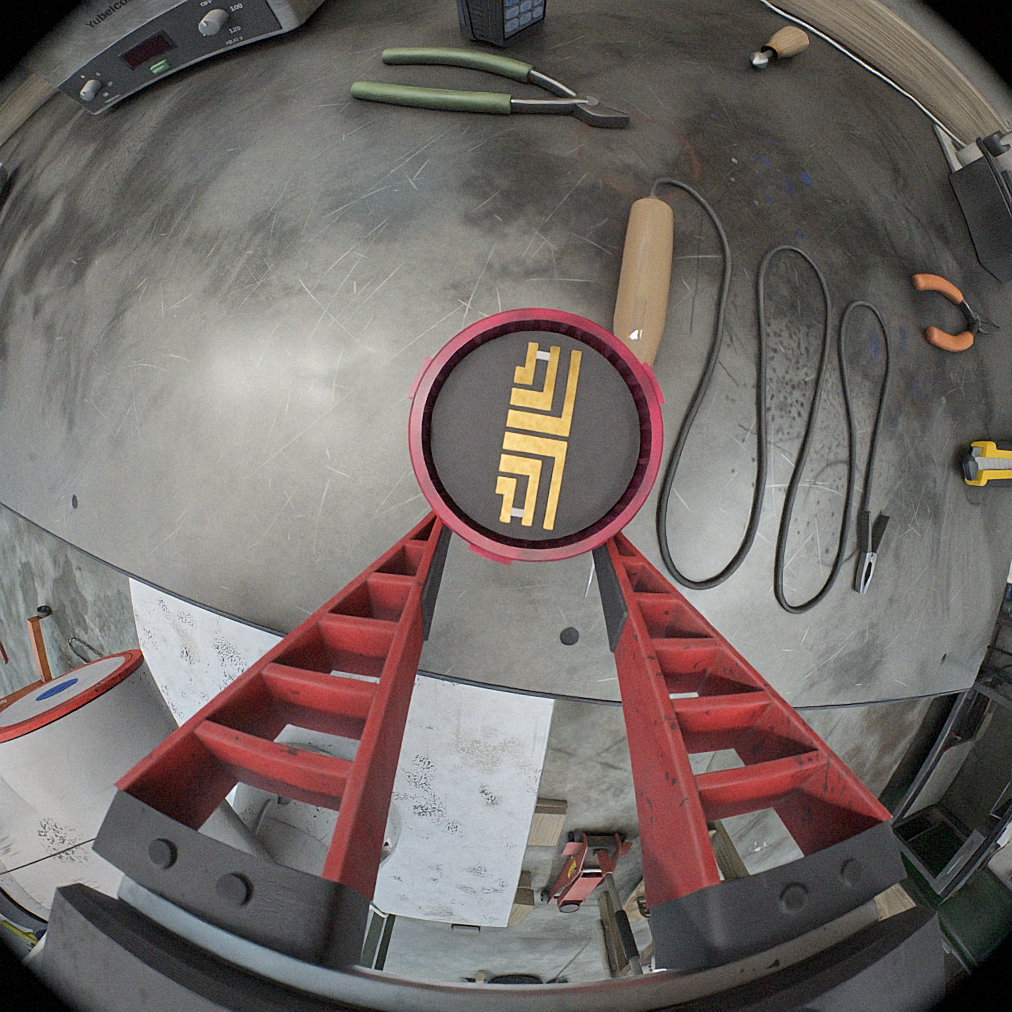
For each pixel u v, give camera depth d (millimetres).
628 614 85
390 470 190
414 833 281
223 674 265
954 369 174
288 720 69
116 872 70
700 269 175
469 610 198
